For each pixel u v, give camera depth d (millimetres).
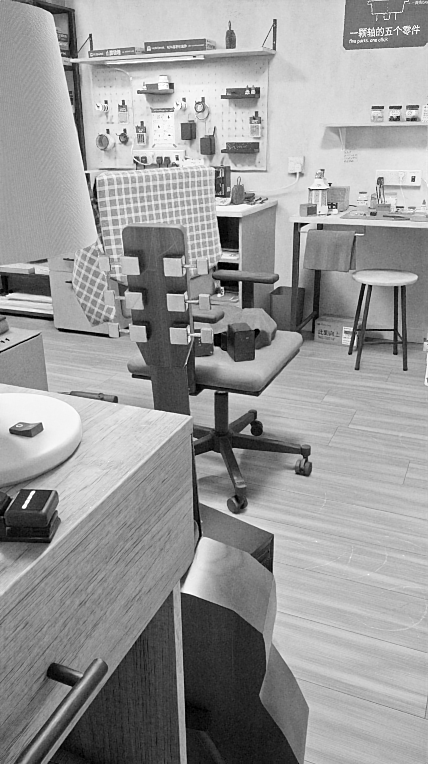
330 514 2060
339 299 3755
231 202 3447
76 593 435
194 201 2269
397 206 3260
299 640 1560
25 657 390
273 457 2418
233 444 2296
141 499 506
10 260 392
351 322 3585
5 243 388
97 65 3848
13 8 373
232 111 3604
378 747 1290
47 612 406
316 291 3735
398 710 1370
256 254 3503
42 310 4190
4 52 371
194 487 892
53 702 427
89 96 3937
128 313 2138
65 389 3073
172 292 725
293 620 1623
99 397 2781
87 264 2074
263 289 3696
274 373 2025
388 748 1288
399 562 1831
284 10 3339
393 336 3425
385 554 1865
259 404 2876
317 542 1923
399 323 3665
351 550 1885
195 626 885
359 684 1435
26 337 2742
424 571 1792
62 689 435
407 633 1576
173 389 817
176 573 593
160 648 676
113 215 2028
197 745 1036
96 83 3867
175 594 646
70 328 3876
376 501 2127
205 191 2296
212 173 2313
